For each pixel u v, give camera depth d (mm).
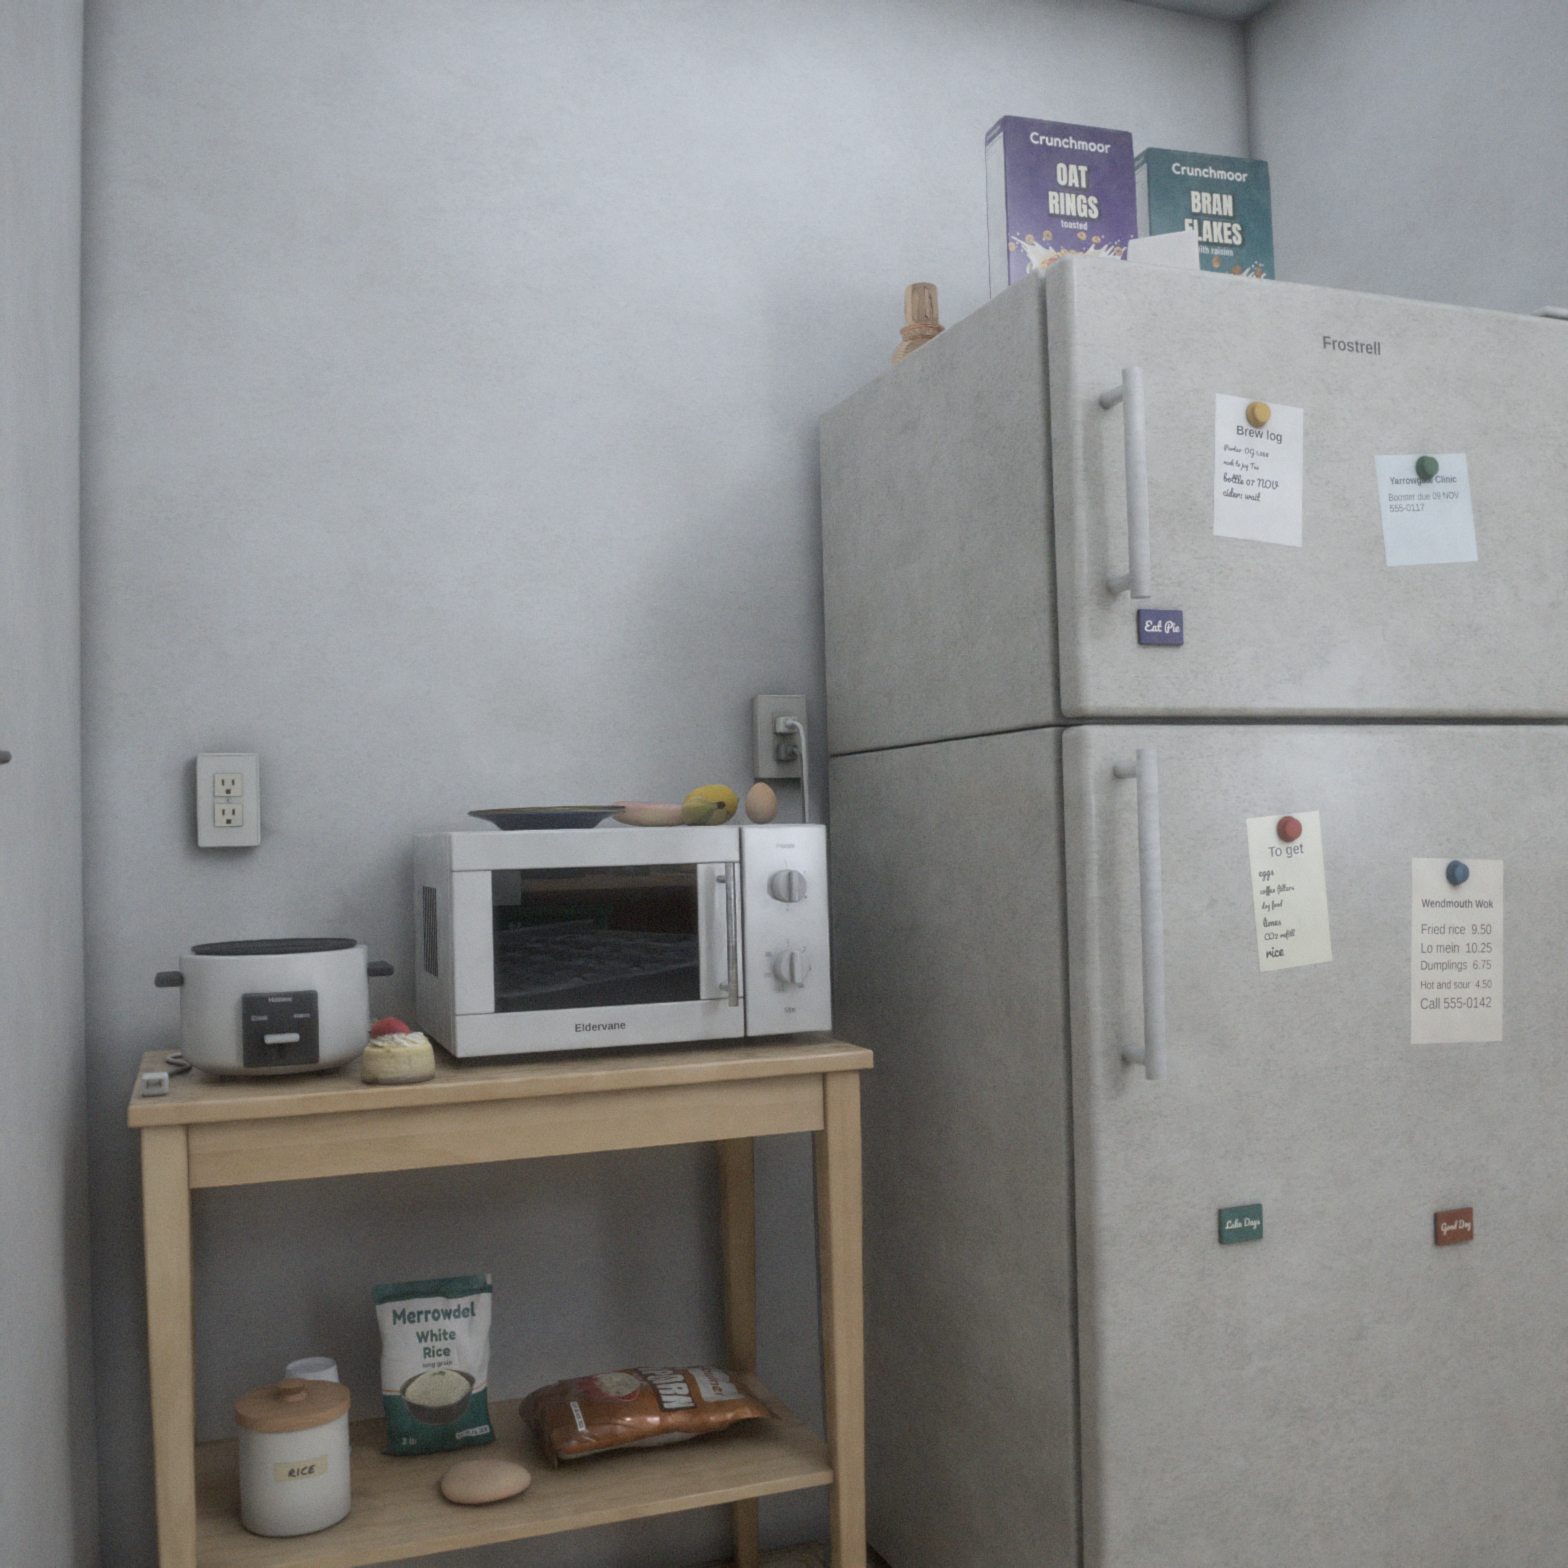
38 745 1474
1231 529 1727
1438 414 1841
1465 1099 1815
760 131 2368
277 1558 1635
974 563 1874
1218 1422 1678
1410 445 1823
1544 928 1868
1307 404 1772
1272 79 2626
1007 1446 1821
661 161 2310
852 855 2238
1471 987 1824
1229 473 1729
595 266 2268
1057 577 1694
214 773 2027
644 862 1852
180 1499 1575
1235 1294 1692
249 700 2077
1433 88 2279
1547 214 2088
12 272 1281
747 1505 2198
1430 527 1829
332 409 2129
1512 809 1857
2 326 1217
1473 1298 1809
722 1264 2229
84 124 2028
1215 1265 1684
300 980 1708
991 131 1996
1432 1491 1779
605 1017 1828
